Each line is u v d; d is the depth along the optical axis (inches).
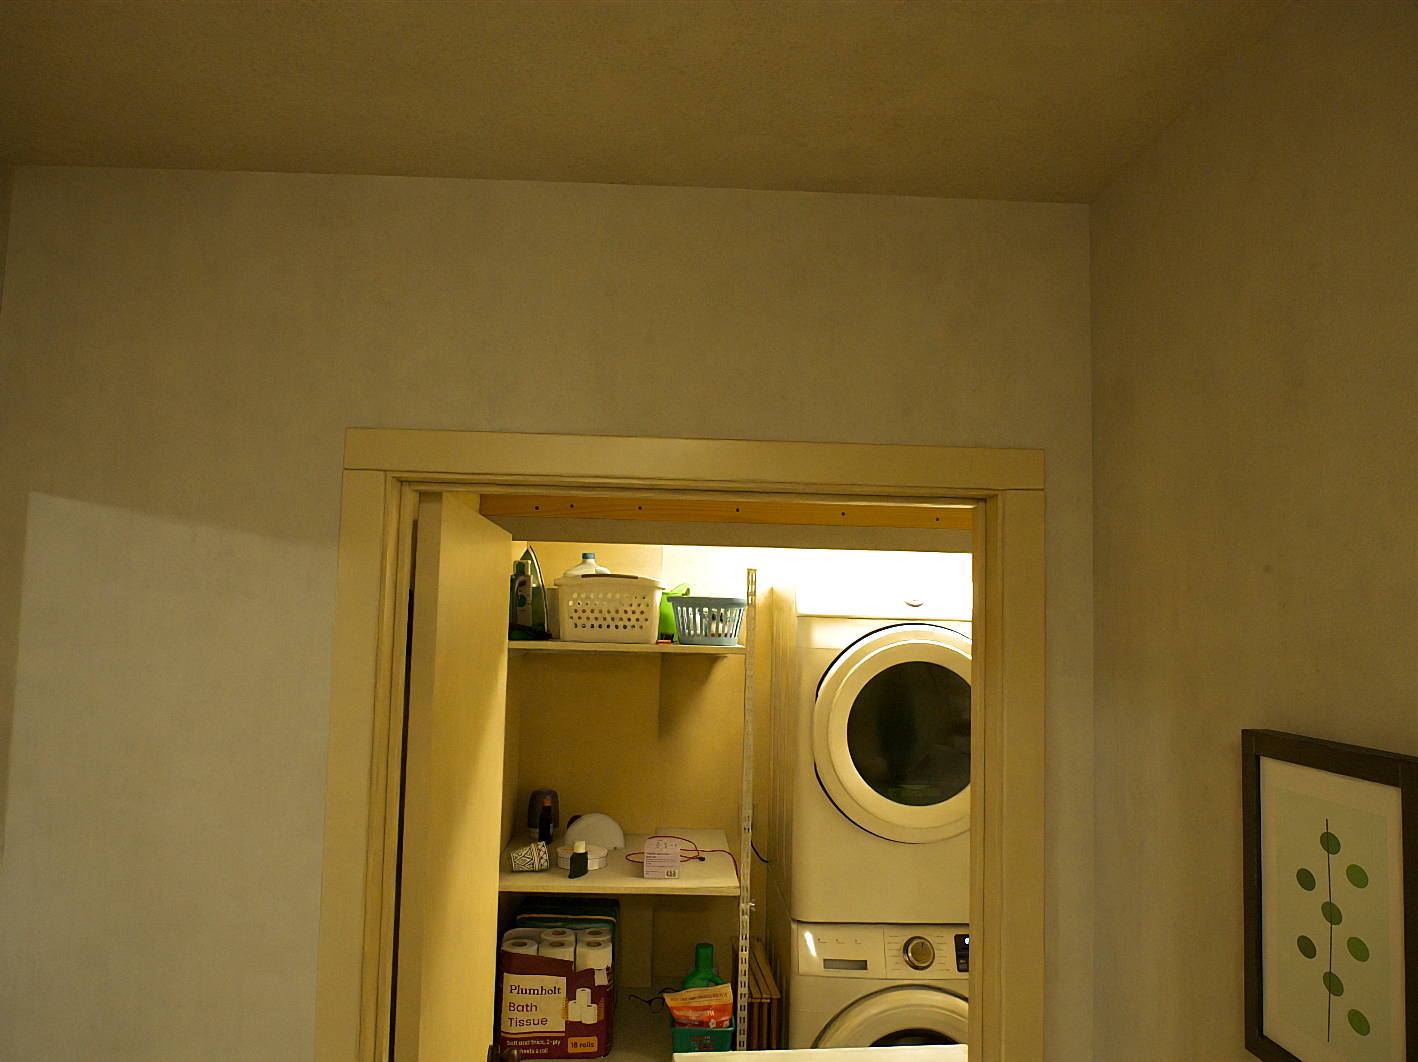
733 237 56.14
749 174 54.49
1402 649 31.65
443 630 60.82
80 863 52.12
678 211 56.15
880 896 114.12
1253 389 40.37
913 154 51.60
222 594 53.52
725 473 54.52
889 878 114.32
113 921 51.94
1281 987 35.88
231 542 53.76
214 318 54.72
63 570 53.32
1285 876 35.90
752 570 114.39
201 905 52.17
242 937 52.12
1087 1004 53.40
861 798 113.21
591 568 131.57
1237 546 41.23
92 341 54.37
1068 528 55.47
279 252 55.15
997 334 56.23
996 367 56.07
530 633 118.96
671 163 53.40
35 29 41.76
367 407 54.62
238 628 53.41
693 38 41.69
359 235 55.38
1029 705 54.08
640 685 139.67
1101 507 54.46
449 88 46.16
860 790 113.46
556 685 139.25
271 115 49.02
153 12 40.48
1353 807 32.42
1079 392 56.13
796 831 115.31
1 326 54.26
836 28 40.69
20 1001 51.43
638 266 55.81
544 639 119.76
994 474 55.05
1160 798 46.98
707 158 52.71
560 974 113.39
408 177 55.75
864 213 56.53
